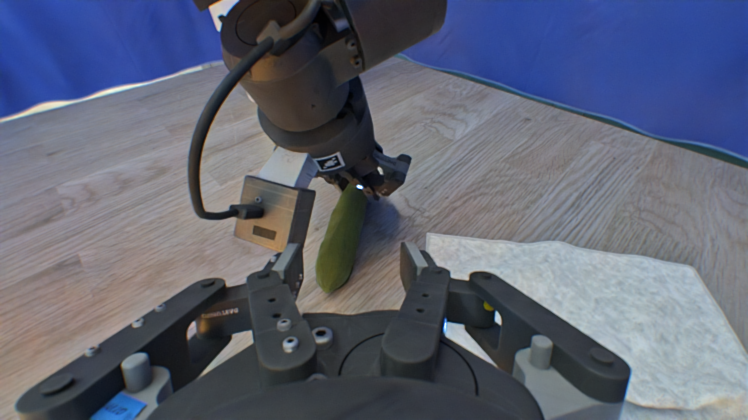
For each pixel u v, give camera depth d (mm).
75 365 68
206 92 591
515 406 60
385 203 356
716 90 399
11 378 219
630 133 474
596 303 260
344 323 87
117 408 65
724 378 216
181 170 404
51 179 391
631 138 463
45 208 351
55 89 546
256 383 65
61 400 59
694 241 313
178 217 340
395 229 326
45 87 542
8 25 471
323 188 376
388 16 143
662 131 456
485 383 66
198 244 311
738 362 223
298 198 179
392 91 592
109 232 323
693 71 400
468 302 114
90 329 246
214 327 106
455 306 116
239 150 440
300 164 189
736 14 351
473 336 115
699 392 192
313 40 141
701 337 238
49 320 251
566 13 471
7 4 457
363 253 302
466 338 238
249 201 187
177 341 86
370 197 330
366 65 162
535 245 305
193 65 687
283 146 192
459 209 349
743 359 225
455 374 68
